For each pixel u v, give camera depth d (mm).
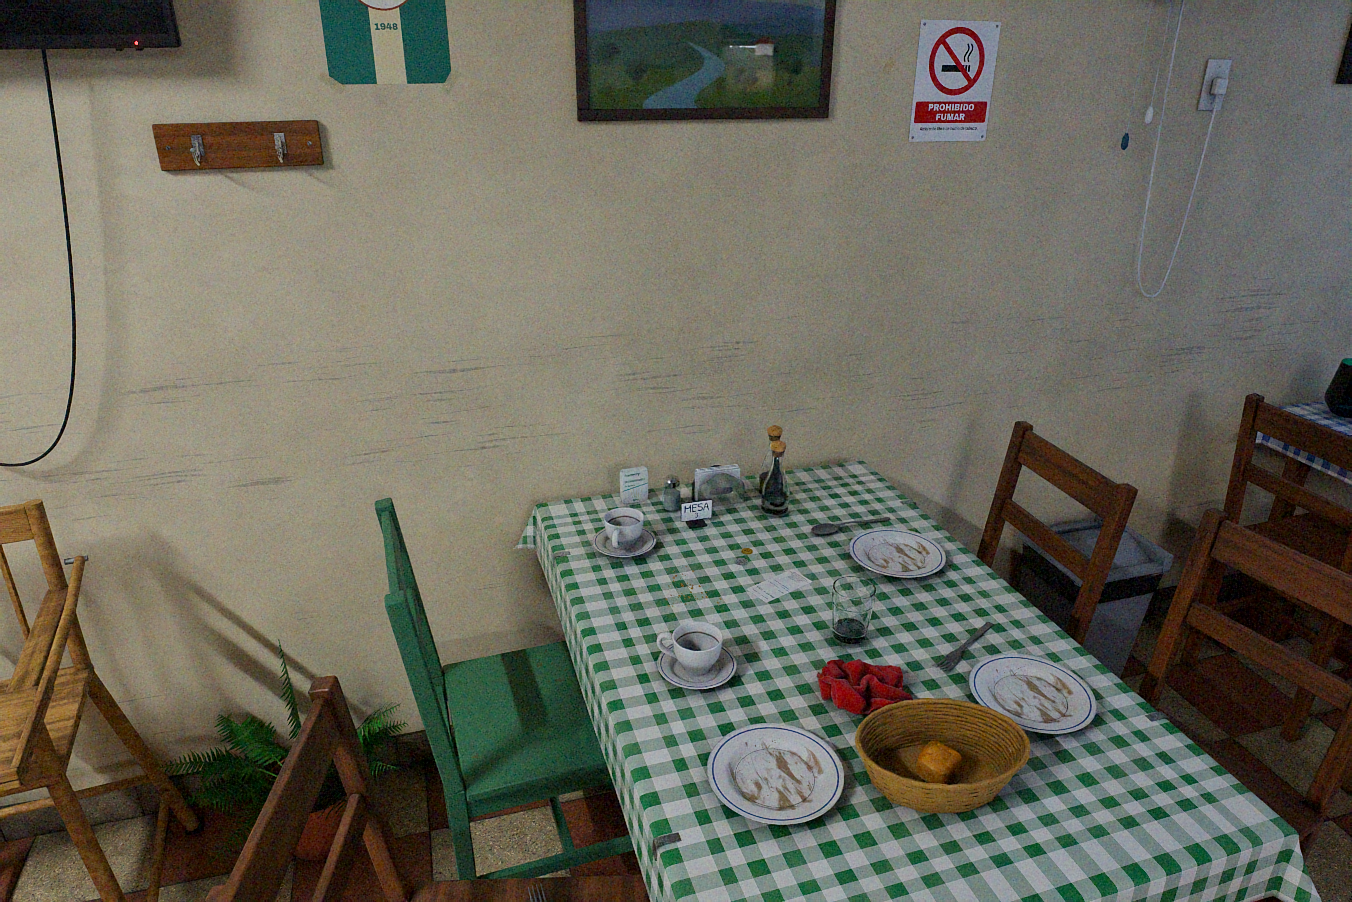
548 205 1811
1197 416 2593
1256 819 1166
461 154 1723
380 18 1589
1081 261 2248
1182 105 2148
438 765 1560
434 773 2245
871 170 1983
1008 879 1083
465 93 1681
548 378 1963
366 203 1709
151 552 1862
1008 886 1074
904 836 1144
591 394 2008
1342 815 2123
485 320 1870
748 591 1664
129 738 1826
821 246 2024
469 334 1872
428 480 1978
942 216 2082
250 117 1593
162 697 2004
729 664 1442
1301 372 2647
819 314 2093
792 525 1896
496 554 2104
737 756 1259
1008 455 2128
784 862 1106
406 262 1776
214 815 2110
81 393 1697
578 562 1754
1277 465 2786
